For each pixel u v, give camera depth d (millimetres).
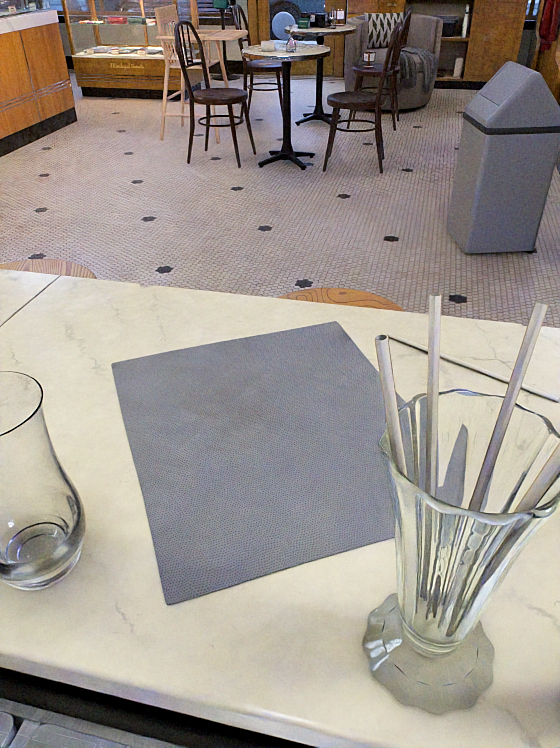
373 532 468
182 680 377
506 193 2904
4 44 4502
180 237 3332
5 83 4566
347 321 729
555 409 589
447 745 345
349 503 492
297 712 361
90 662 387
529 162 2823
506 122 2708
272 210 3648
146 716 1184
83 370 652
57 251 3200
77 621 411
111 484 514
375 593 425
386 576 437
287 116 4231
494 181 2865
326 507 489
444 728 352
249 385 624
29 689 1245
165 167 4372
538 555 450
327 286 2839
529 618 408
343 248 3186
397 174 4176
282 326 721
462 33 6200
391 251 3148
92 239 3324
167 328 721
